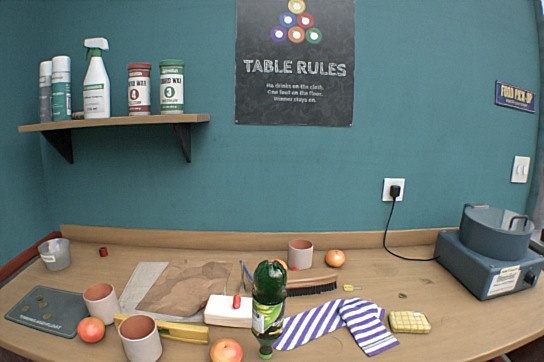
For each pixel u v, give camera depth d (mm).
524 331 481
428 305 665
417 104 906
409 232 1008
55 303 607
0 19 561
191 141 924
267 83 879
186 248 1000
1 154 691
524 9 786
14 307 545
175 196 970
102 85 746
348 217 1006
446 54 858
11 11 601
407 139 938
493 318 563
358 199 990
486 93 894
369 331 585
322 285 757
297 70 870
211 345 554
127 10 798
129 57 843
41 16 771
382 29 839
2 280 661
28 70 775
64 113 753
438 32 837
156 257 924
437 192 992
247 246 1002
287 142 933
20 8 641
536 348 643
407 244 1021
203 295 729
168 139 919
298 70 870
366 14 825
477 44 844
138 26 816
